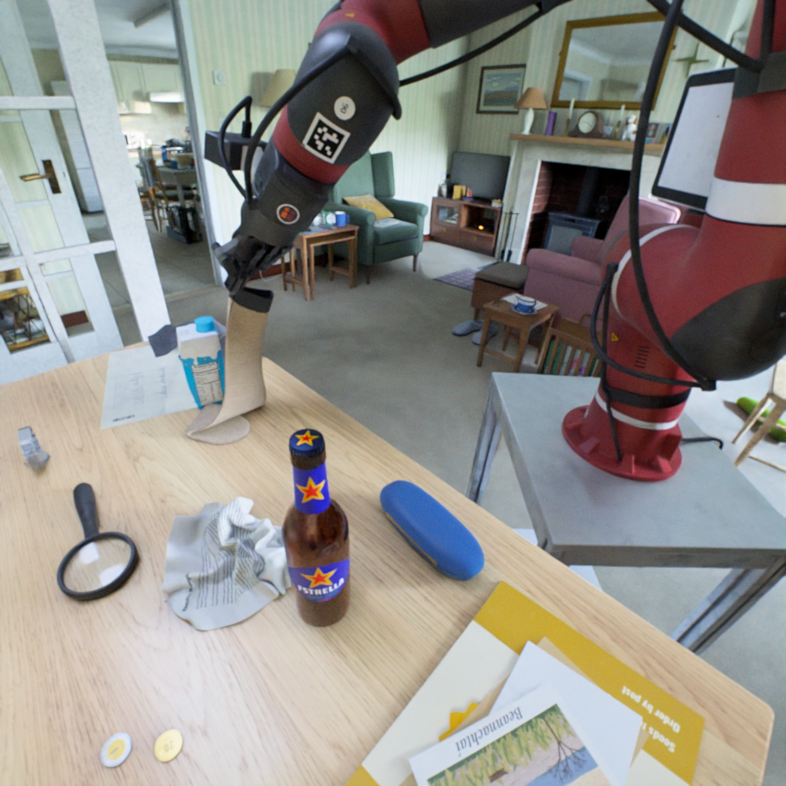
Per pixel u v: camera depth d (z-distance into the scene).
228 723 0.329
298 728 0.329
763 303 0.332
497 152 4.303
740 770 0.302
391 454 0.622
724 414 2.038
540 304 2.231
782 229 0.299
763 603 1.179
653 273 0.440
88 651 0.371
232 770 0.303
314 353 2.466
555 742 0.317
